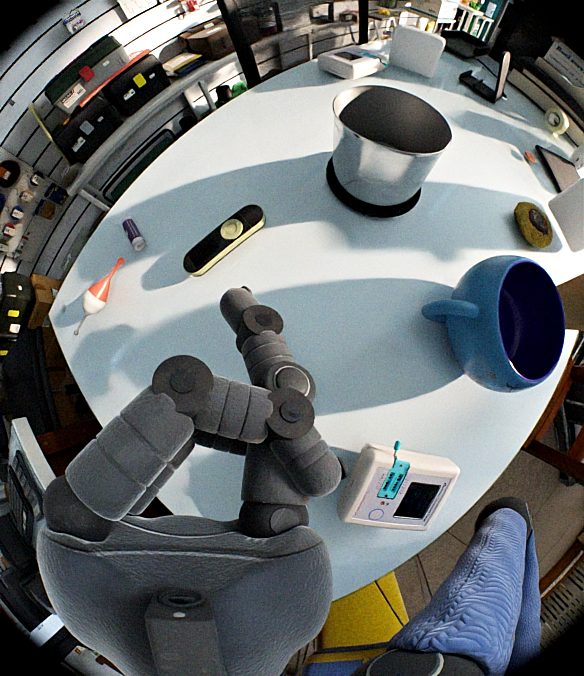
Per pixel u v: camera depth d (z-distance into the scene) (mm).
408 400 175
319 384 183
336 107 117
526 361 137
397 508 137
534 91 139
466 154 181
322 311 186
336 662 146
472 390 169
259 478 77
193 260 184
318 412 182
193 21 377
